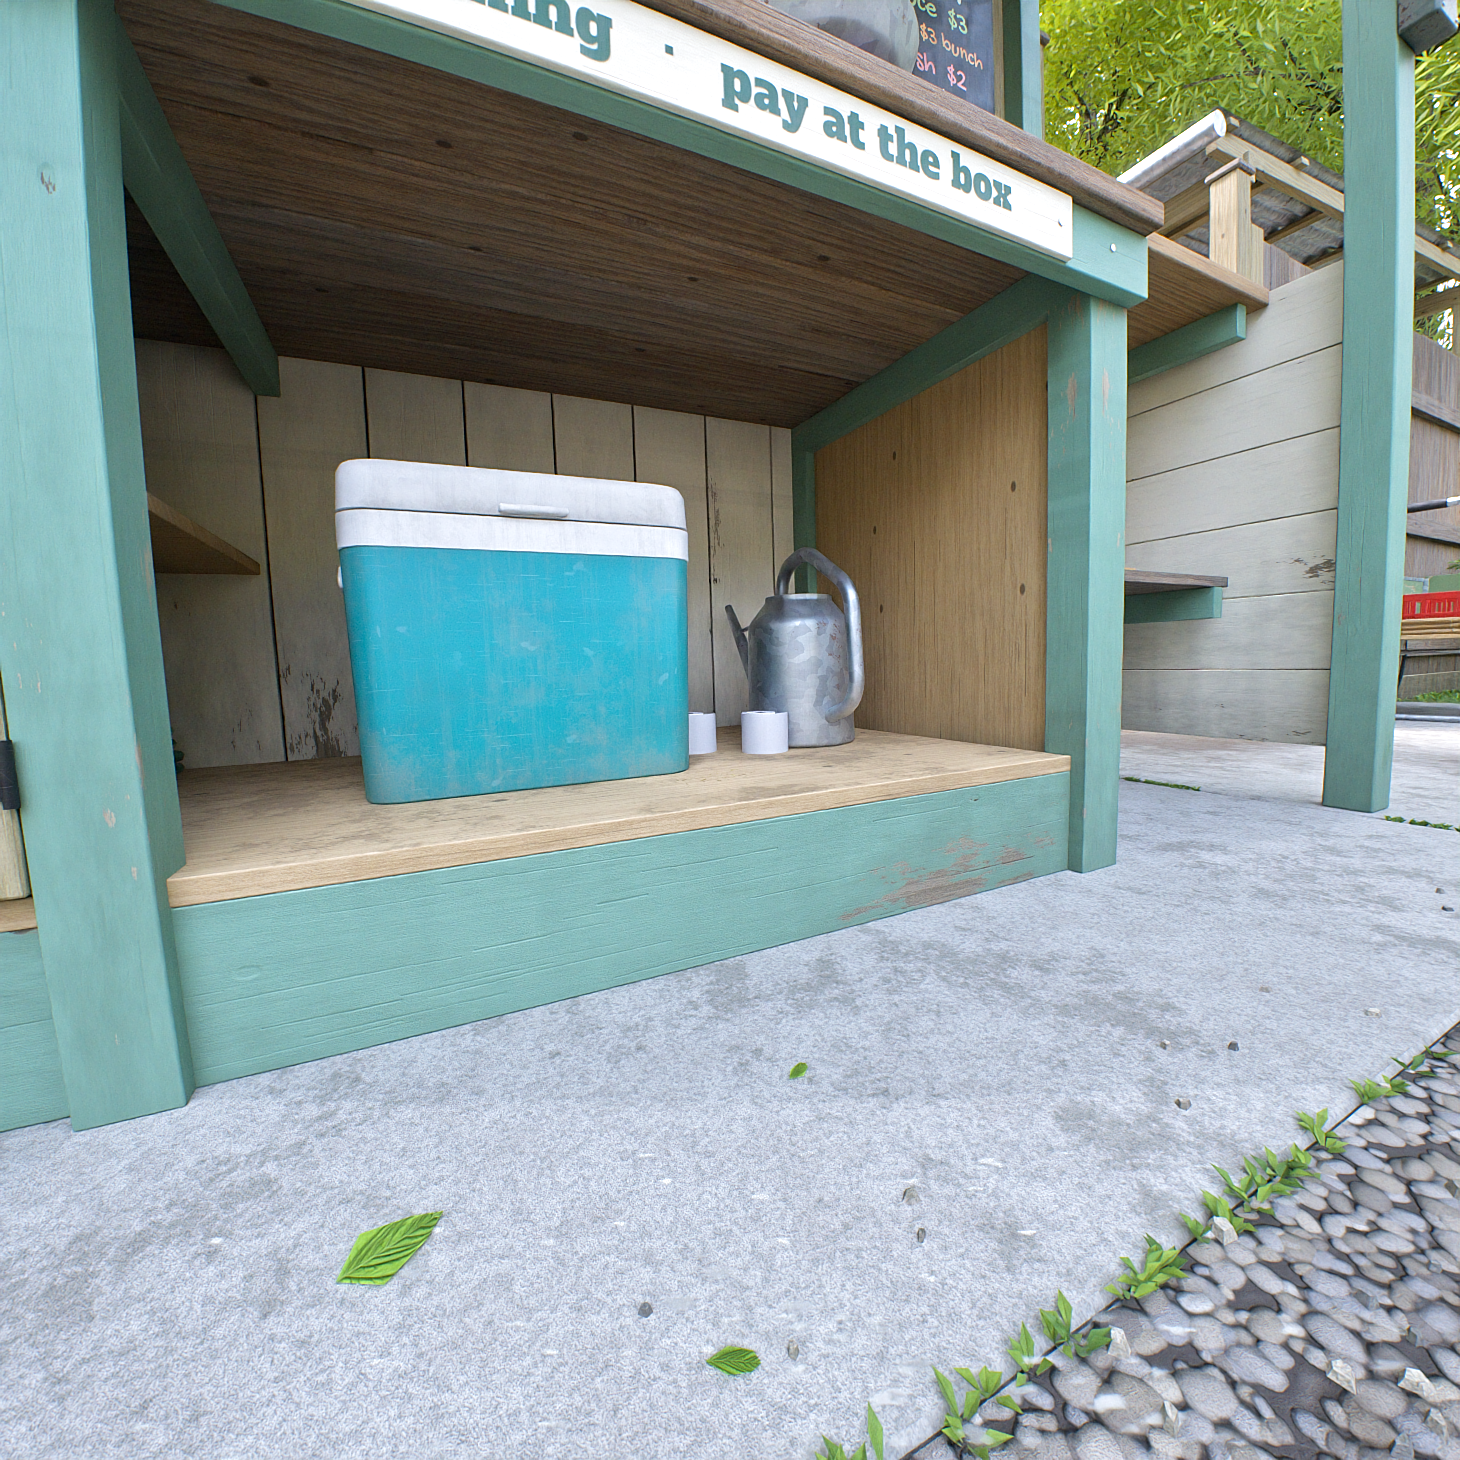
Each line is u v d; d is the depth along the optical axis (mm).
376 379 981
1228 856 820
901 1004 499
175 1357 243
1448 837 856
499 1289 274
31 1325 254
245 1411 224
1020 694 867
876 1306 262
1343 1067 396
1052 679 798
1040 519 819
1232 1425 211
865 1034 461
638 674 710
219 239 649
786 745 898
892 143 538
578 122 541
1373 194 928
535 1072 428
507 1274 281
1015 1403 219
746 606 1297
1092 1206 305
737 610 1289
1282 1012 462
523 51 406
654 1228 304
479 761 645
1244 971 525
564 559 663
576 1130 372
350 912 447
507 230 676
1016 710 875
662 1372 238
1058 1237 290
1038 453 813
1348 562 1001
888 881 665
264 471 927
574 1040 464
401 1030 468
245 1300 268
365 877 450
